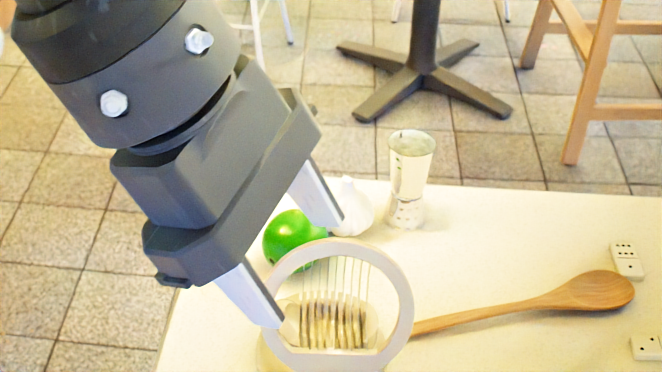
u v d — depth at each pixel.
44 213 2.072
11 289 1.845
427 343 0.742
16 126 2.397
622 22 2.543
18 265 1.912
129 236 2.001
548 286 0.797
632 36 2.804
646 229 0.861
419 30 2.474
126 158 0.448
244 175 0.450
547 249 0.843
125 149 0.456
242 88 0.454
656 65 2.637
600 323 0.752
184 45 0.411
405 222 0.871
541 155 2.247
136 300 1.821
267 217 0.454
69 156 2.275
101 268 1.907
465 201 0.913
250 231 0.445
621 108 2.144
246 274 0.456
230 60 0.428
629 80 2.563
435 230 0.874
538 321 0.759
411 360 0.726
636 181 2.135
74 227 2.028
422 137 0.871
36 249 1.960
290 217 0.814
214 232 0.430
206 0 0.429
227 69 0.425
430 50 2.497
